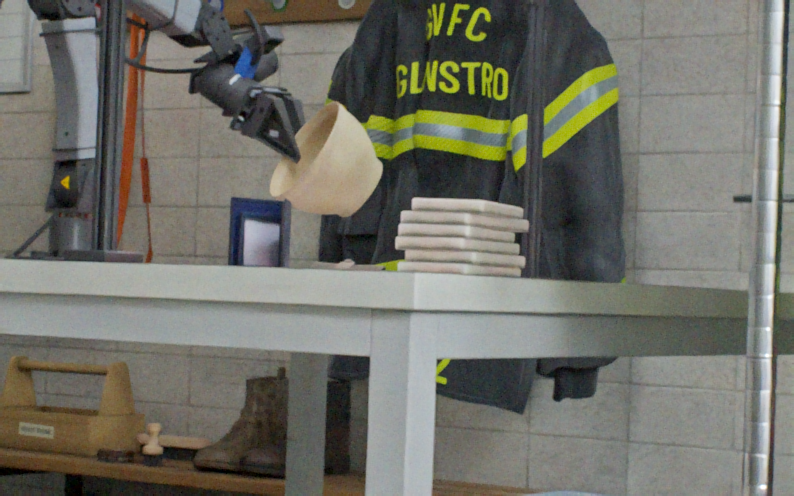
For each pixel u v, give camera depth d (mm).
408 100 3793
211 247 4449
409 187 3771
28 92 4786
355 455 4206
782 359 3675
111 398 4345
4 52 4822
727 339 2399
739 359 3723
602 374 3884
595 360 3619
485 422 4029
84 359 4651
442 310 1875
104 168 2077
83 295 2061
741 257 3729
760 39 1619
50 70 4748
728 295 2375
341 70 3921
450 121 3739
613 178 3599
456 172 3745
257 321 1931
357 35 3855
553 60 3616
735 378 3728
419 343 1842
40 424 4360
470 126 3727
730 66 3756
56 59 2761
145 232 4560
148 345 4542
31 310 2100
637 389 3840
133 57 4507
